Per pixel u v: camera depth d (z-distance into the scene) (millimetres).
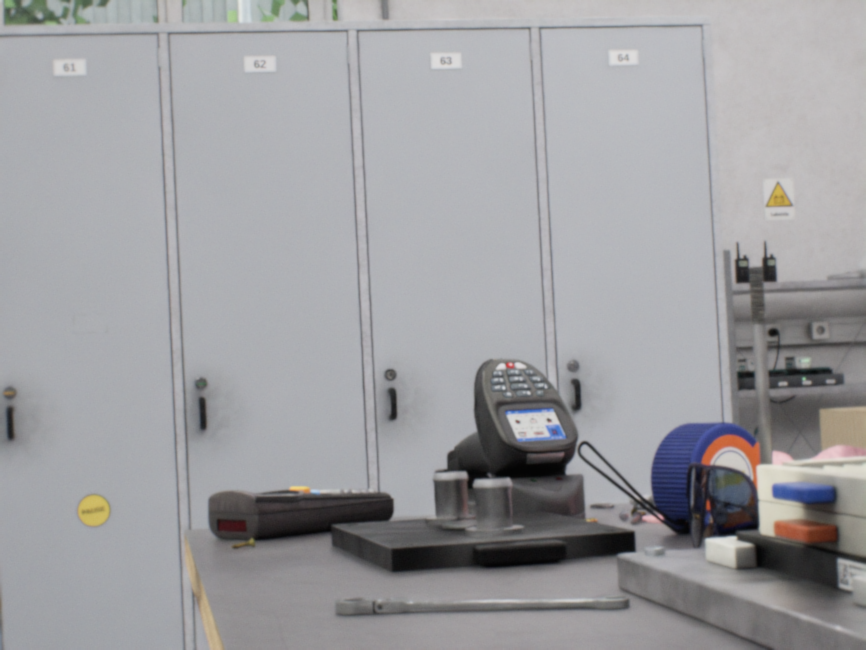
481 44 3811
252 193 3717
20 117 3644
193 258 3691
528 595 998
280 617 955
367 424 3737
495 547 1150
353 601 952
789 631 742
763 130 7801
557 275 3818
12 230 3632
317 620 935
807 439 7778
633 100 3862
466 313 3782
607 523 1447
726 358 3874
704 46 3893
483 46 3812
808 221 7819
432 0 7578
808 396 7786
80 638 3622
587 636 833
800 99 7835
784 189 7803
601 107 3850
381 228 3759
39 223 3642
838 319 7760
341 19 7584
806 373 7436
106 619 3632
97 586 3632
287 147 3733
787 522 836
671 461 1306
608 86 3854
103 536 3638
